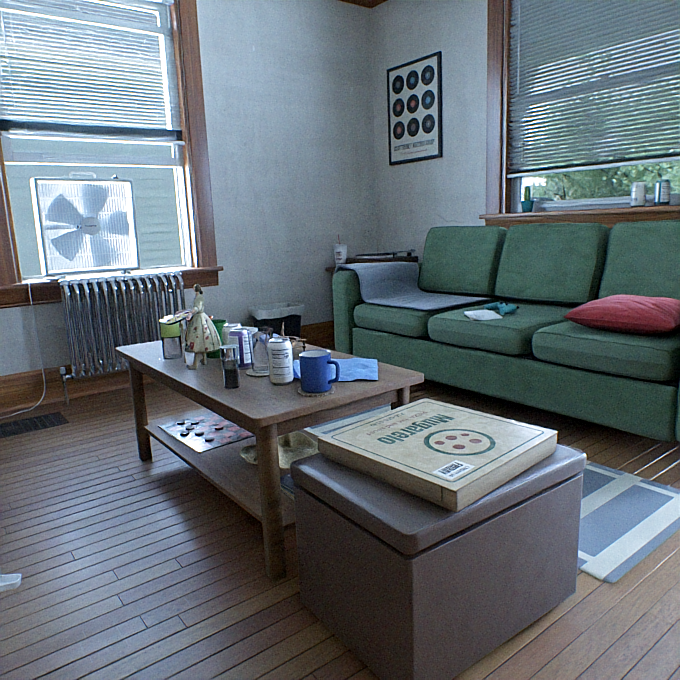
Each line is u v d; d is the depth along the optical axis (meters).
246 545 1.569
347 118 3.949
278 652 1.166
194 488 1.930
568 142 2.961
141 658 1.163
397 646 0.987
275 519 1.375
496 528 1.055
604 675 1.069
